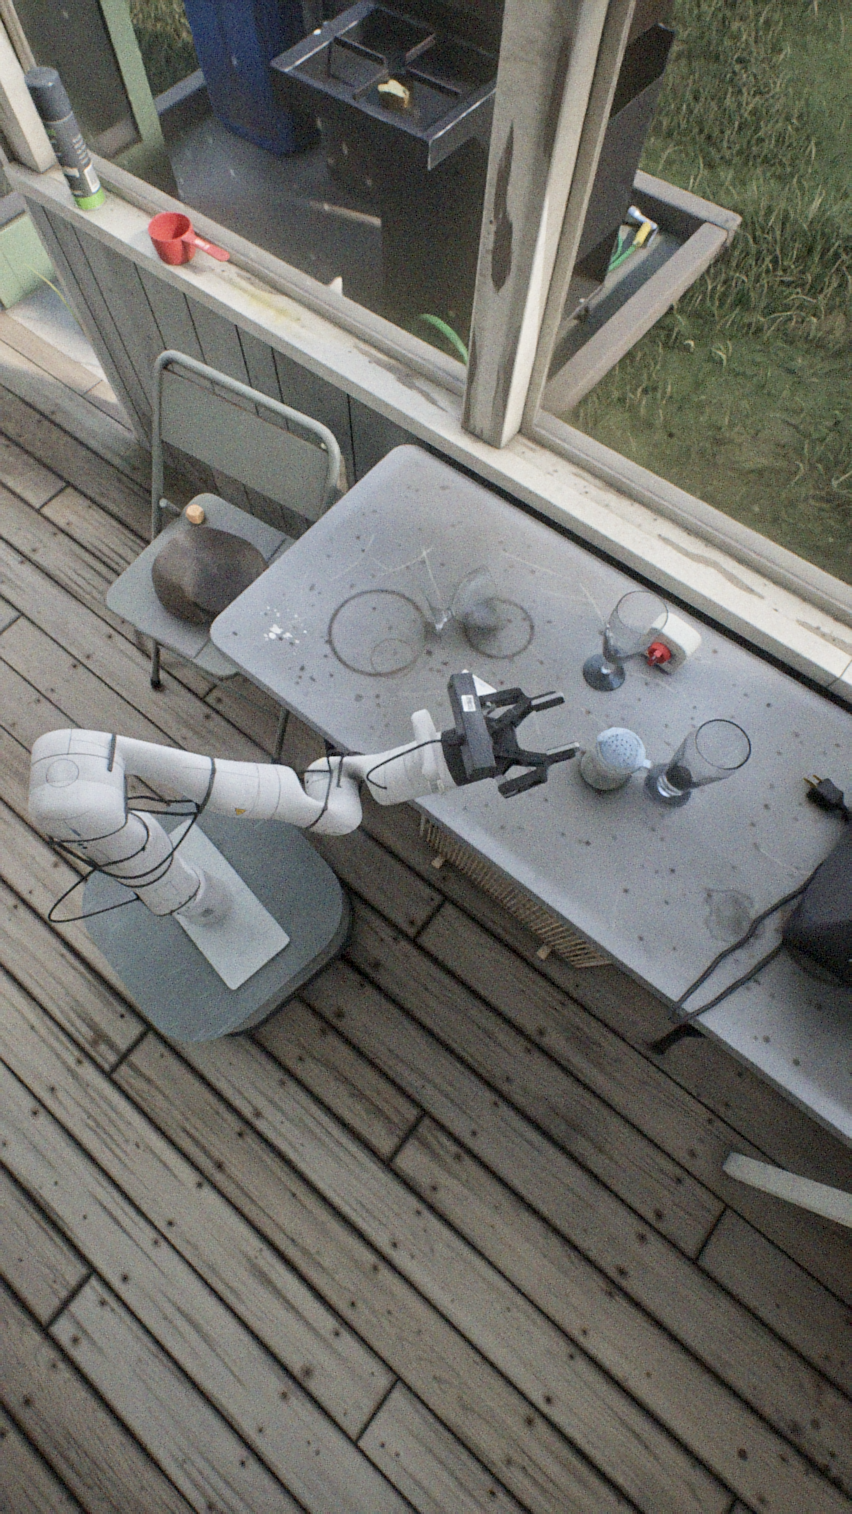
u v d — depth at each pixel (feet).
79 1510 4.180
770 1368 4.358
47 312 7.809
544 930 5.231
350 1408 4.327
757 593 3.367
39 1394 4.380
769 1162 4.754
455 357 3.673
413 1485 4.192
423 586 3.596
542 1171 4.760
